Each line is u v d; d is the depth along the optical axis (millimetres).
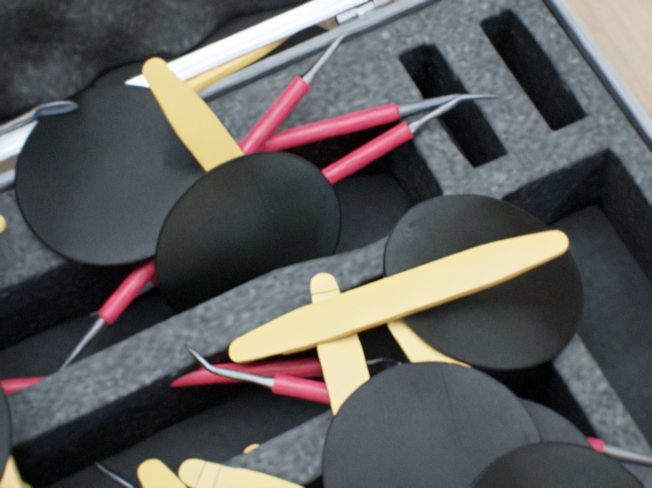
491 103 664
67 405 607
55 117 653
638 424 649
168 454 647
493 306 613
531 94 709
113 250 629
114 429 628
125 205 636
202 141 628
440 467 579
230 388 649
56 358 667
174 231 625
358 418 587
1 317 645
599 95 665
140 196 638
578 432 591
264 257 649
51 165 645
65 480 643
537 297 620
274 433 650
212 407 656
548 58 675
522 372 619
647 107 727
